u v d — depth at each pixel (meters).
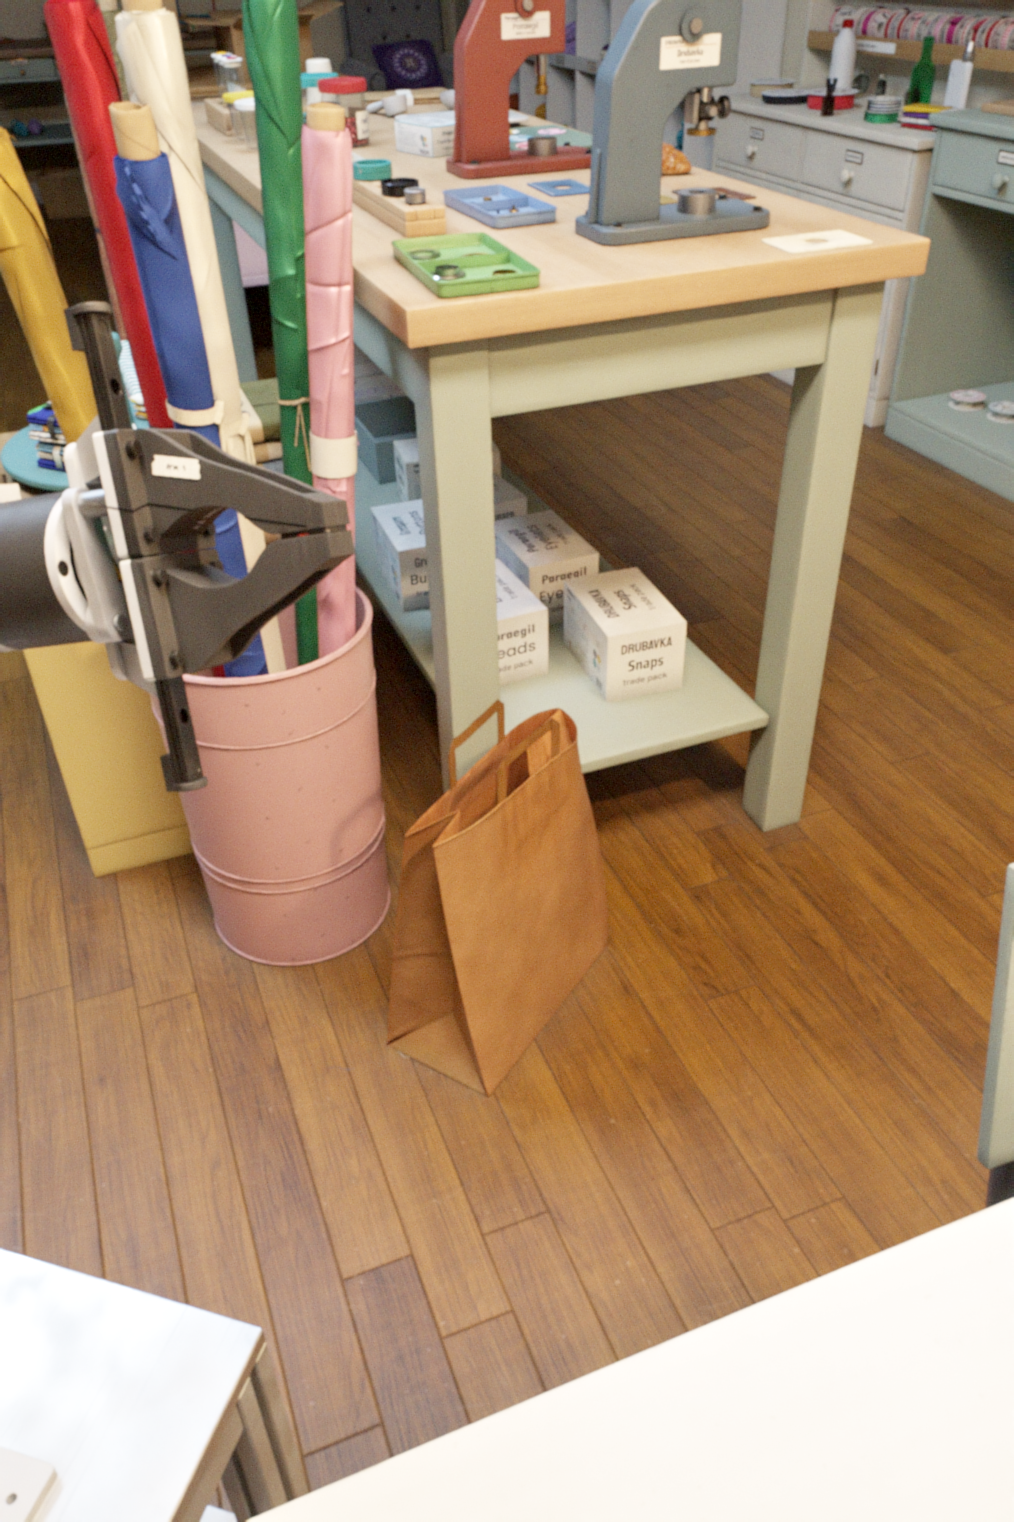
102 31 1.226
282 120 1.263
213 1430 0.716
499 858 1.364
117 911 1.785
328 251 1.178
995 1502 0.433
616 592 1.867
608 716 1.792
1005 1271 0.504
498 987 1.442
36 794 2.035
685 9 1.302
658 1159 1.404
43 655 1.615
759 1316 0.490
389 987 1.642
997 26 3.053
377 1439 1.155
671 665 1.821
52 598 0.412
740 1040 1.548
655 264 1.315
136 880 1.843
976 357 3.271
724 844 1.875
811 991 1.615
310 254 1.188
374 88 6.054
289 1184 1.390
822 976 1.637
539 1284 1.280
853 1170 1.385
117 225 1.306
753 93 3.638
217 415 1.179
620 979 1.642
